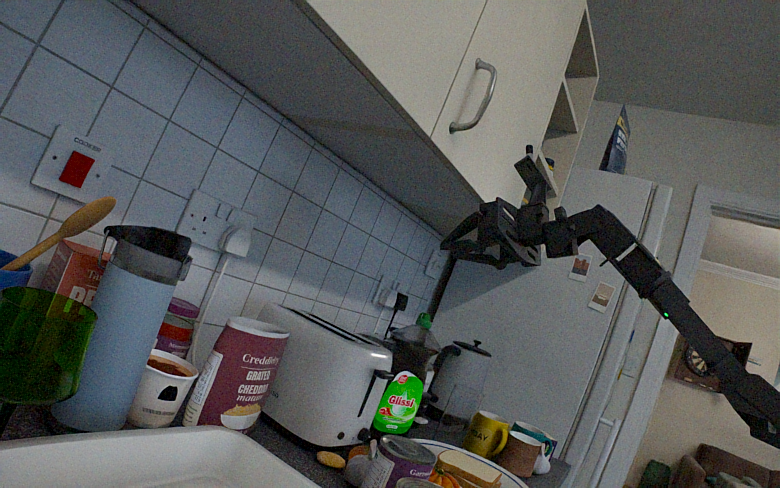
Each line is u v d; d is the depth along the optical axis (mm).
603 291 1271
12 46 455
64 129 513
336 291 1091
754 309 4555
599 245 504
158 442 407
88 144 543
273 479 450
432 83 636
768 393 378
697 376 4621
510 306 1391
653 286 464
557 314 1316
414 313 1453
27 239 516
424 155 755
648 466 4412
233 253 763
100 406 422
